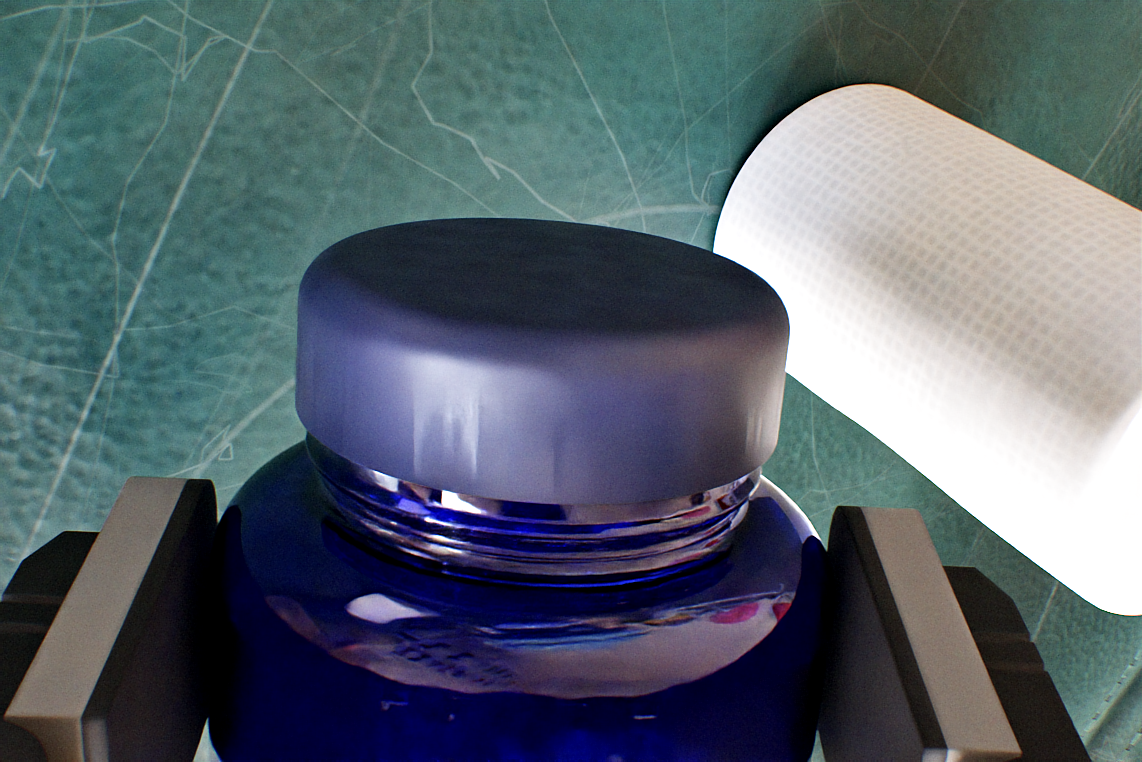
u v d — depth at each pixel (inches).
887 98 9.02
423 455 4.65
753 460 4.99
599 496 4.64
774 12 8.72
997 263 7.66
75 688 4.30
